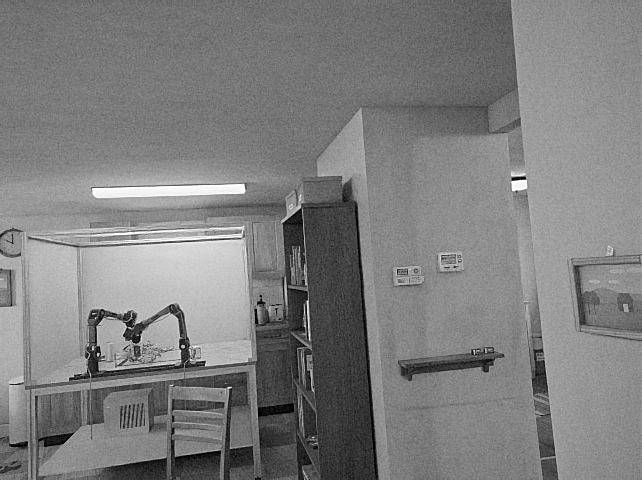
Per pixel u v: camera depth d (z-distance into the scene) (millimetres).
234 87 2008
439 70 1982
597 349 971
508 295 2445
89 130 2452
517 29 1162
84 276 4426
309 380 2827
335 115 2464
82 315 4376
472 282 2411
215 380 4811
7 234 5077
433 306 2360
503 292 2440
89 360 3343
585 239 984
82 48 1605
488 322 2411
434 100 2344
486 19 1593
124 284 4479
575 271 996
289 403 4938
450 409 2336
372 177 2349
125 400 3913
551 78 1056
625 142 880
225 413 2356
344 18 1517
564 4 1012
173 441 2487
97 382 3300
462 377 2361
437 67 1950
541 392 5154
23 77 1801
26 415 4636
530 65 1121
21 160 2947
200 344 4537
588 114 960
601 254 946
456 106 2461
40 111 2152
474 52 1836
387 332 2304
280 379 4940
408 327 2327
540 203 1110
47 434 4486
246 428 3849
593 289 961
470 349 2381
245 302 4625
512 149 3552
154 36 1553
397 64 1891
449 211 2416
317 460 2595
